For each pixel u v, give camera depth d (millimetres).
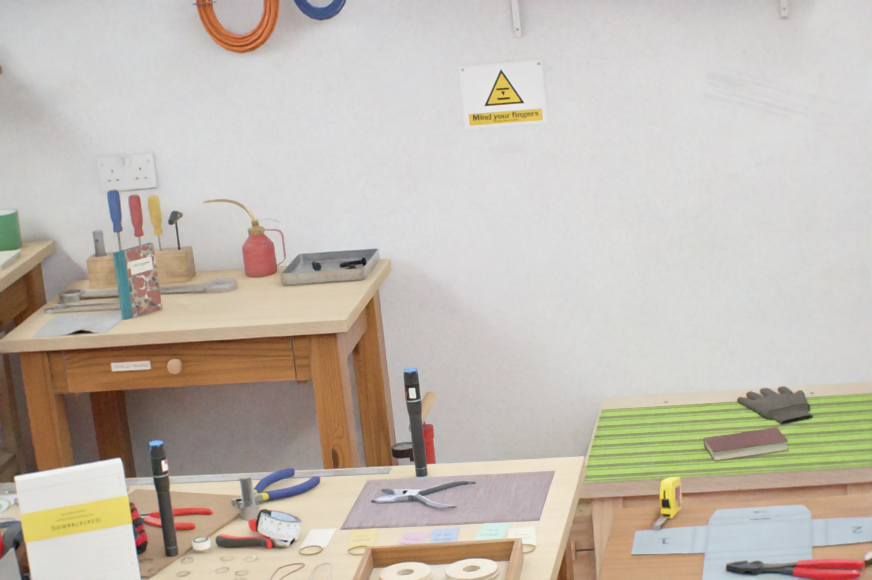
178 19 5083
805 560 3053
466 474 3358
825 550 3116
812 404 4873
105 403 5219
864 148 4894
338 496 3321
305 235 5164
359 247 5150
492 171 5051
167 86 5128
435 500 3250
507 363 5162
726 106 4923
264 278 5050
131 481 3497
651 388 5119
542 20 4944
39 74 5173
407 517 3192
